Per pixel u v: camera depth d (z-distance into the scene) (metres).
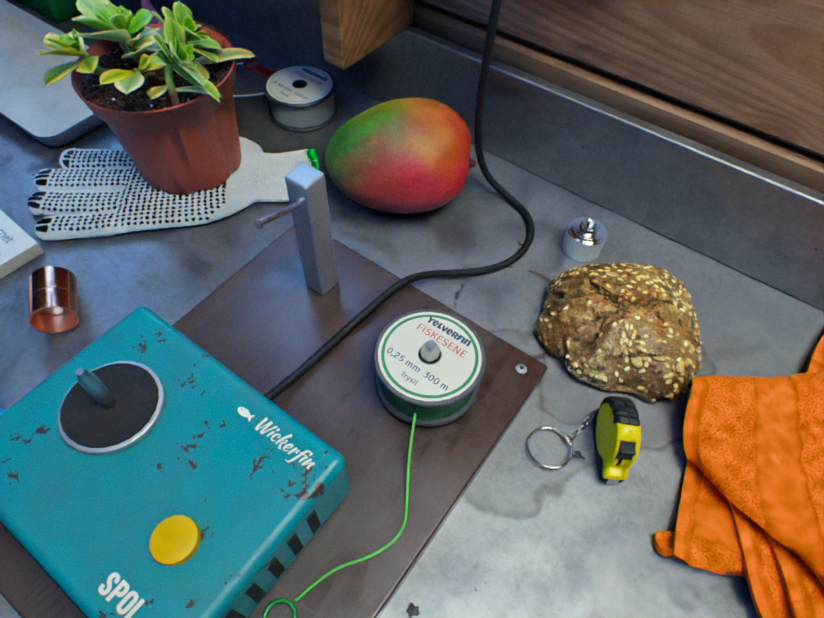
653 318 0.377
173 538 0.255
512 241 0.468
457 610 0.308
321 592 0.295
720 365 0.403
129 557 0.255
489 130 0.515
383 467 0.335
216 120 0.429
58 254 0.448
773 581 0.303
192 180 0.457
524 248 0.456
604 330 0.378
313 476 0.278
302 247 0.374
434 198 0.441
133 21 0.394
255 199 0.481
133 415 0.288
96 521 0.263
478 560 0.323
